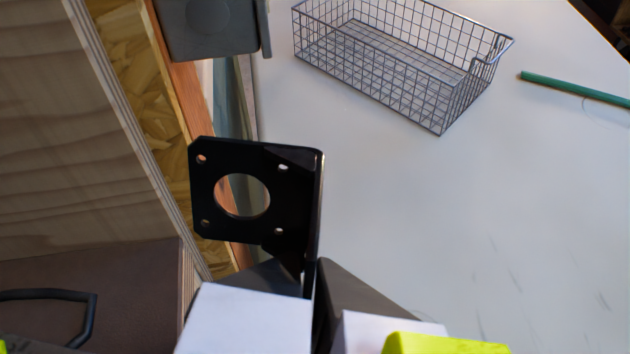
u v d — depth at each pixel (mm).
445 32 597
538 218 400
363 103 505
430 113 489
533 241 384
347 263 376
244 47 219
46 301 253
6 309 249
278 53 570
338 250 384
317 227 117
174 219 270
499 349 68
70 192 230
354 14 629
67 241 267
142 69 200
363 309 107
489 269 368
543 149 455
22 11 146
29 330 241
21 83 170
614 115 488
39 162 208
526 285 357
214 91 428
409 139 467
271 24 616
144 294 256
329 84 527
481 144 461
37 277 263
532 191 420
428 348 65
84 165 216
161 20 200
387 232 395
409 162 447
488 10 636
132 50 190
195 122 271
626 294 347
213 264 361
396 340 67
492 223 398
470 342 69
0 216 236
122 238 274
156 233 276
